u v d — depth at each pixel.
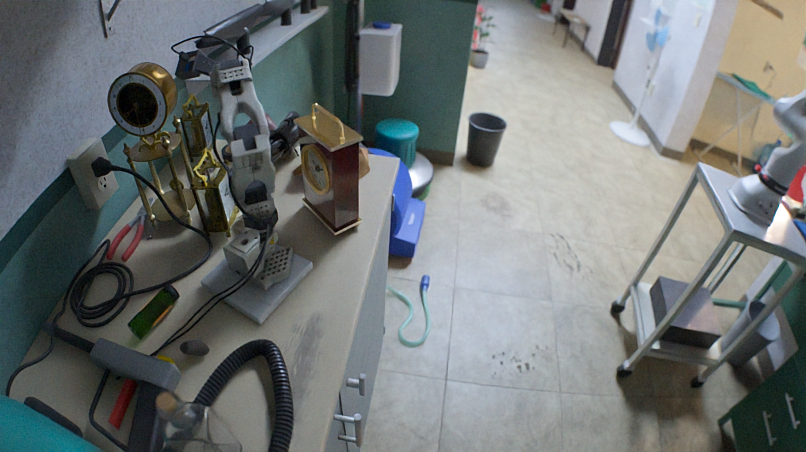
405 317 1.663
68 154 0.555
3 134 0.393
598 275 1.892
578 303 1.758
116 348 0.490
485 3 6.821
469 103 3.179
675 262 1.997
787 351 1.279
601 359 1.543
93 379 0.480
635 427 1.312
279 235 0.728
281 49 1.415
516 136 2.835
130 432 0.410
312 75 1.834
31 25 0.380
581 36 5.088
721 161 3.078
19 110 0.415
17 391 0.429
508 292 1.787
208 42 0.851
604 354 1.561
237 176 0.519
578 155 2.731
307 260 0.666
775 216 0.978
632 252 2.031
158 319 0.560
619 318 1.701
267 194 0.620
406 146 2.027
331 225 0.729
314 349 0.567
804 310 1.178
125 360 0.479
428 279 1.771
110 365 0.471
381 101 2.243
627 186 2.507
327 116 0.618
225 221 0.684
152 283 0.624
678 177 2.702
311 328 0.592
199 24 0.865
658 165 2.792
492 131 2.279
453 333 1.618
